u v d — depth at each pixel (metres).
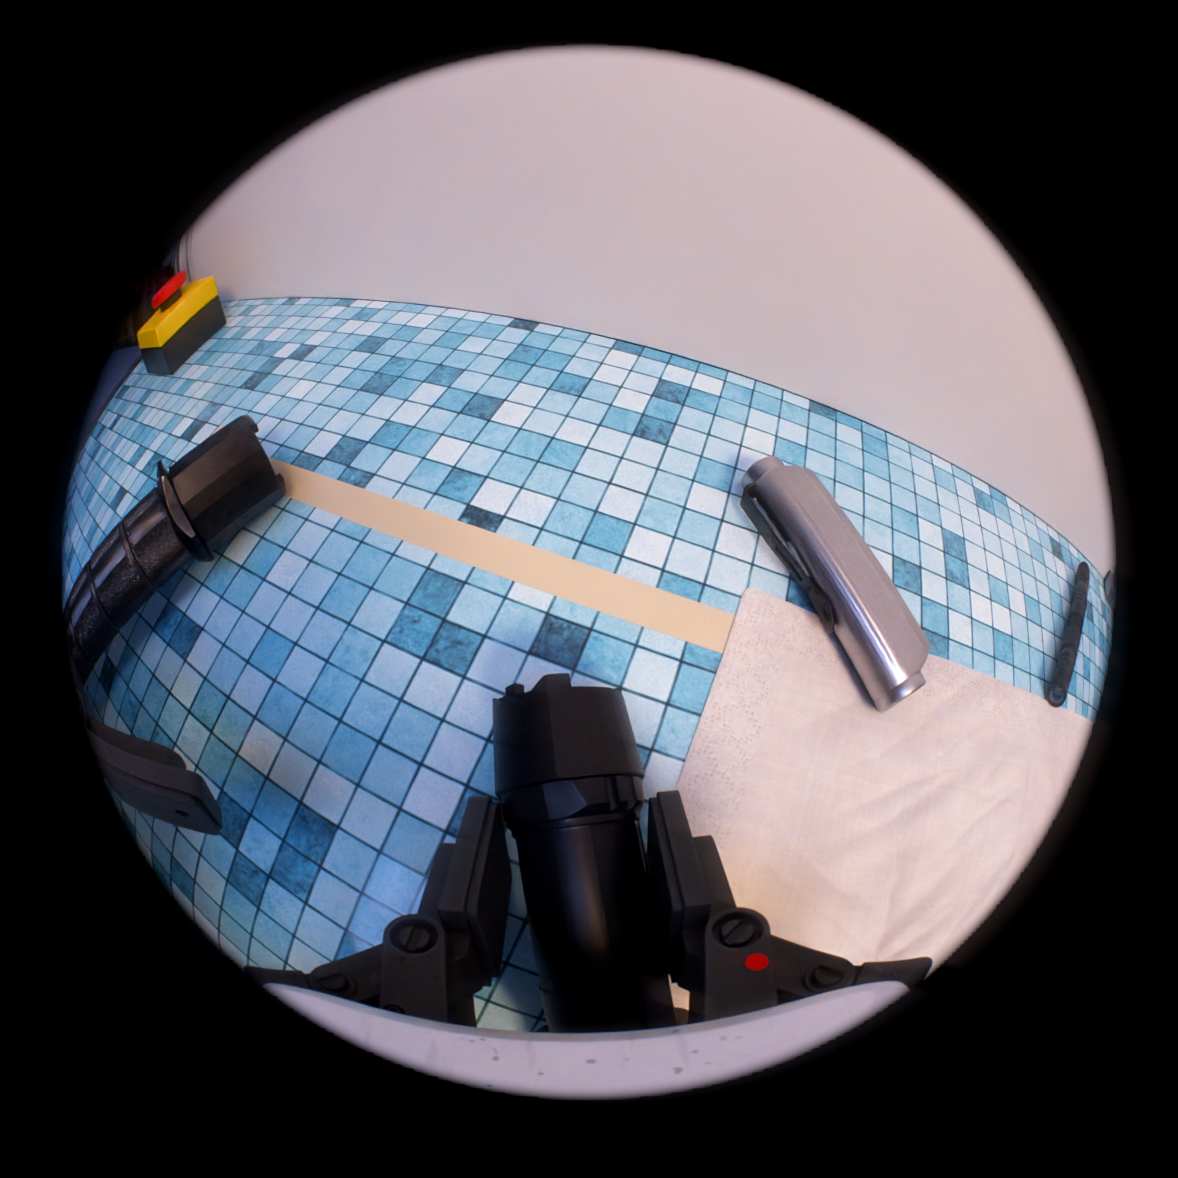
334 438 0.211
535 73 0.129
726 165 0.156
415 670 0.156
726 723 0.151
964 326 0.163
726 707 0.154
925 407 0.211
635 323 0.246
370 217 0.227
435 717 0.148
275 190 0.205
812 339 0.213
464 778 0.139
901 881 0.119
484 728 0.148
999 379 0.172
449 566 0.177
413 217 0.223
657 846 0.098
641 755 0.146
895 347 0.195
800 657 0.163
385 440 0.211
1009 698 0.154
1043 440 0.177
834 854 0.127
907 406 0.217
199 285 0.235
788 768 0.143
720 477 0.207
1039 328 0.127
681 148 0.155
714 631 0.169
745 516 0.196
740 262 0.196
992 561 0.194
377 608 0.167
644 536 0.188
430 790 0.136
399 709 0.149
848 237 0.161
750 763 0.144
